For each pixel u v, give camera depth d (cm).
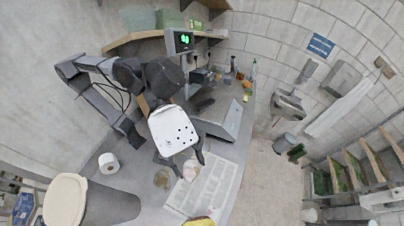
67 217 8.2
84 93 18.7
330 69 40.2
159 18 20.6
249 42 66.6
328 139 89.7
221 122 38.2
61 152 21.1
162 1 21.8
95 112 30.3
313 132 95.3
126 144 45.7
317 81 57.1
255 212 102.7
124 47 22.5
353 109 43.5
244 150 43.8
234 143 45.7
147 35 17.5
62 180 11.2
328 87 48.4
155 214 30.3
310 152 126.8
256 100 120.5
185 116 20.9
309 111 86.1
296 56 53.5
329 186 92.3
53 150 18.0
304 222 86.7
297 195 108.0
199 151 24.1
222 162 40.7
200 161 25.3
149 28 28.8
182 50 27.1
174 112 19.5
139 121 54.5
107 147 40.7
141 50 33.8
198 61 83.1
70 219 8.3
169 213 30.7
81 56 10.4
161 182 36.3
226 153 42.9
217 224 28.9
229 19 54.2
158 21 21.8
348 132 61.5
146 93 17.1
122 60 12.6
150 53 39.1
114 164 34.8
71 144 24.5
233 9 44.6
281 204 104.4
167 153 20.6
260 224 94.6
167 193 34.3
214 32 59.8
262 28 49.7
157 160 21.3
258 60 78.1
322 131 85.1
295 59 56.2
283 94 89.5
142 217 29.3
